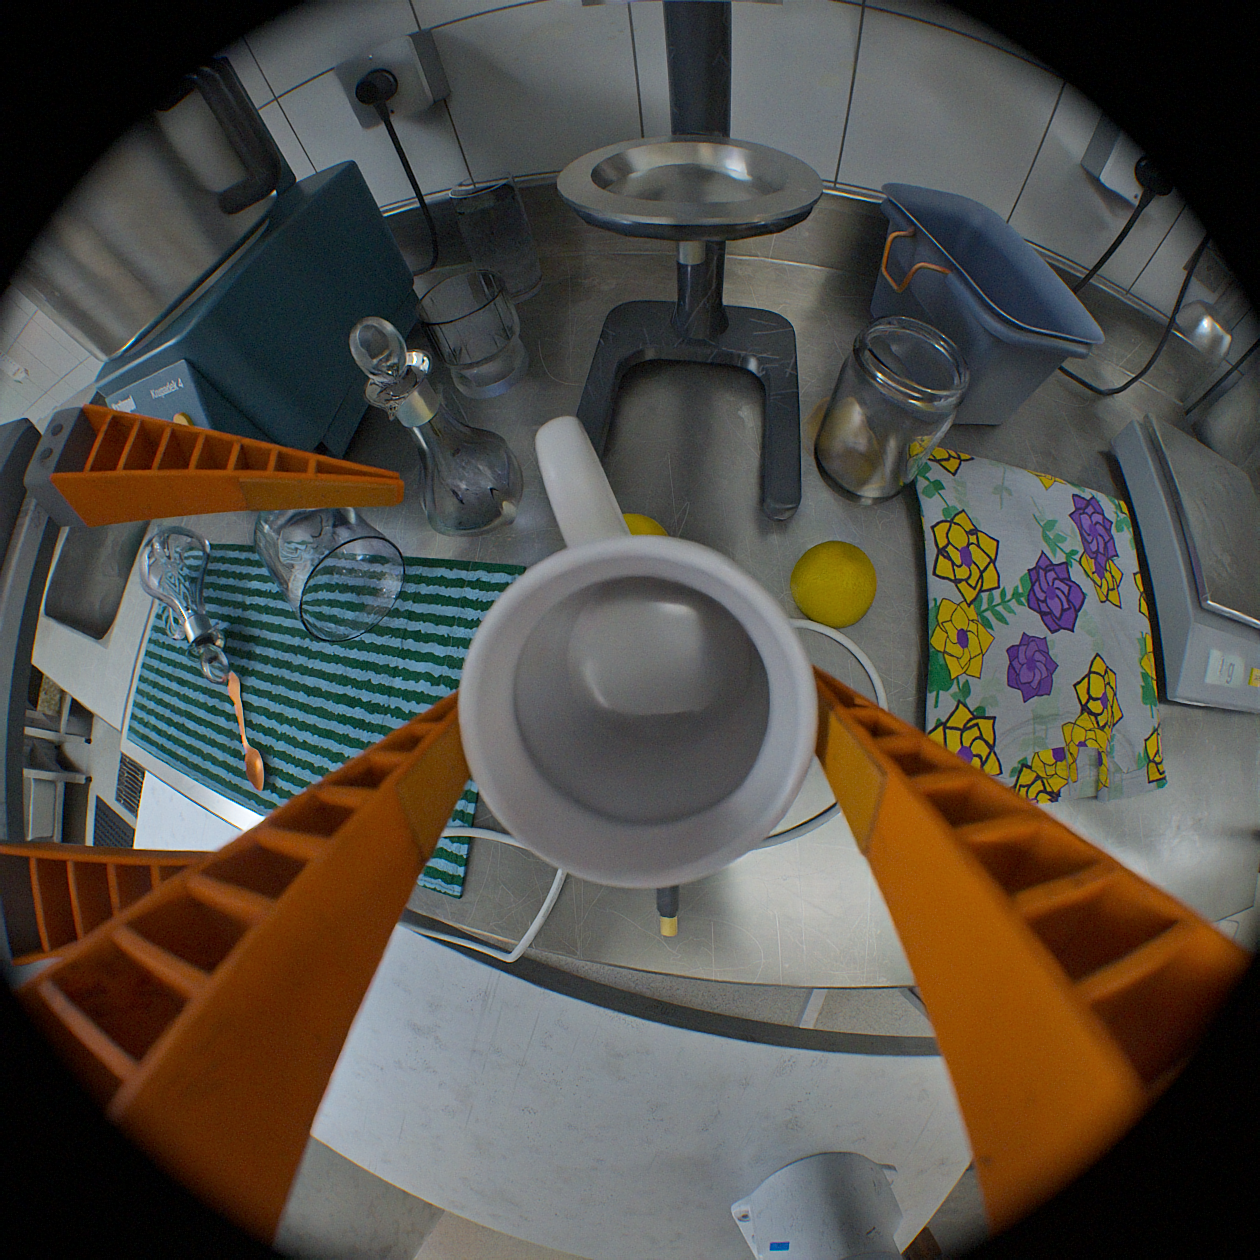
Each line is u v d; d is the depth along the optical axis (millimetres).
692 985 978
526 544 335
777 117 262
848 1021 895
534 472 353
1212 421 279
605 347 350
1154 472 249
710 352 343
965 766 54
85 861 50
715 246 264
